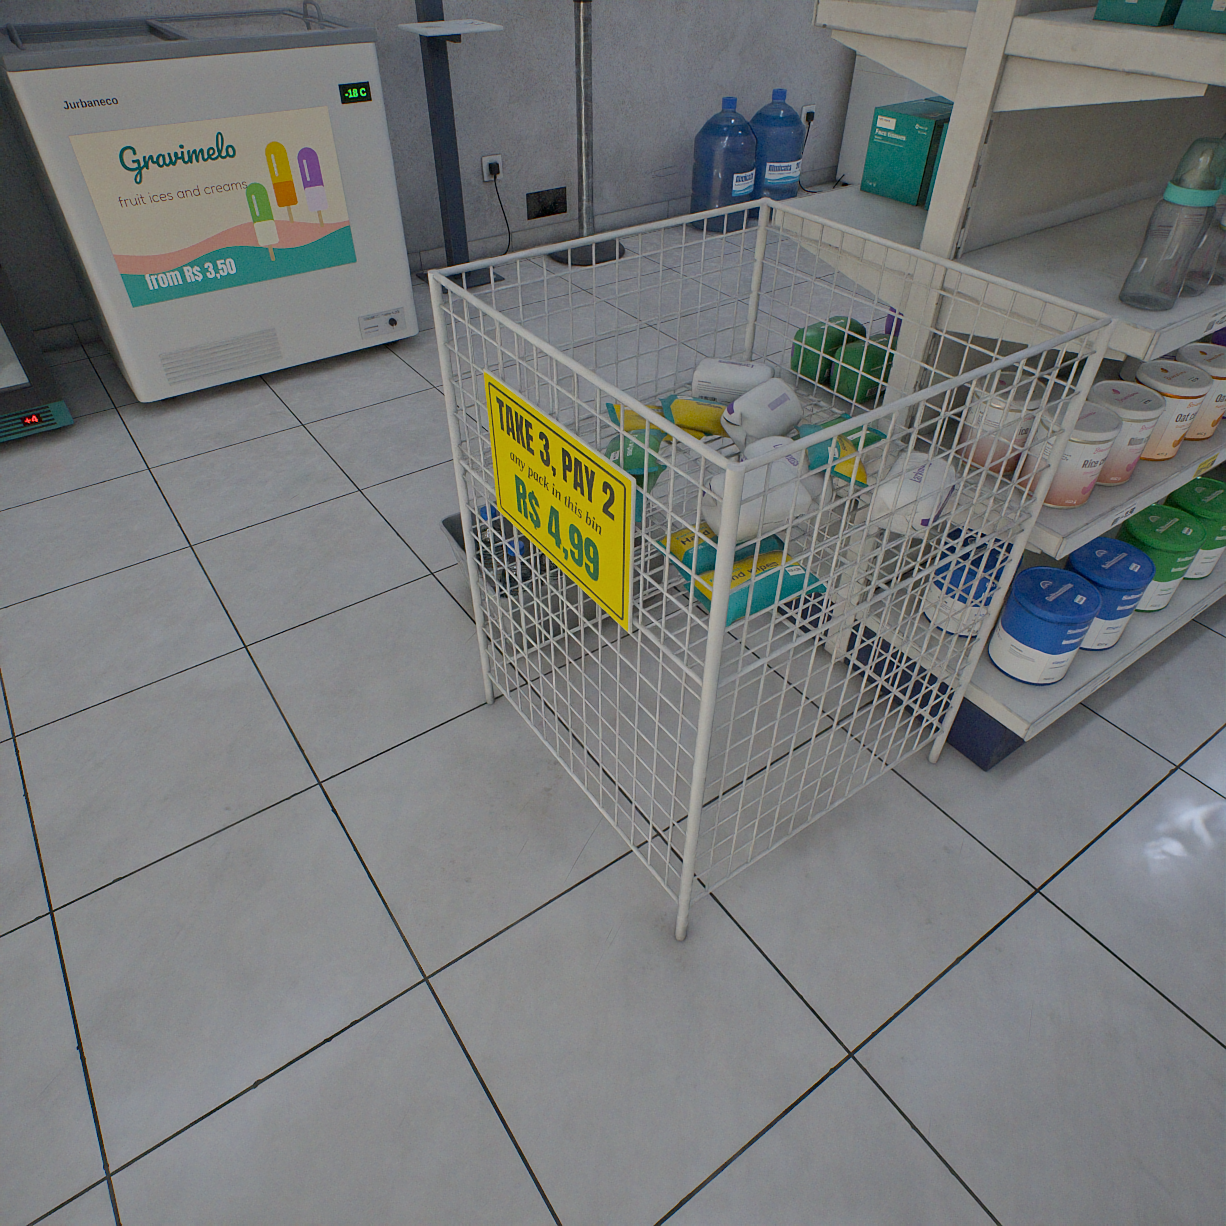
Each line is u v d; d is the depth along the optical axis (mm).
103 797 1379
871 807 1369
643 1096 1041
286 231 2303
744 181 3503
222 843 1314
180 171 2087
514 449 1011
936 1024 1108
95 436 2279
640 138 3509
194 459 2189
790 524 780
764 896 1248
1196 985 1149
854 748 1463
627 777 1414
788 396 1195
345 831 1331
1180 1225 943
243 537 1929
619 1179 975
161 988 1141
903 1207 955
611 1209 952
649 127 3505
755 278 1348
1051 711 1329
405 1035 1096
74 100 1900
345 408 2405
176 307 2249
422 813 1358
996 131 1056
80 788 1393
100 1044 1086
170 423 2335
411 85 2890
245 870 1278
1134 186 1319
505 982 1149
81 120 1926
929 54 1050
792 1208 954
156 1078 1055
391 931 1204
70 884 1259
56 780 1405
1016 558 1146
